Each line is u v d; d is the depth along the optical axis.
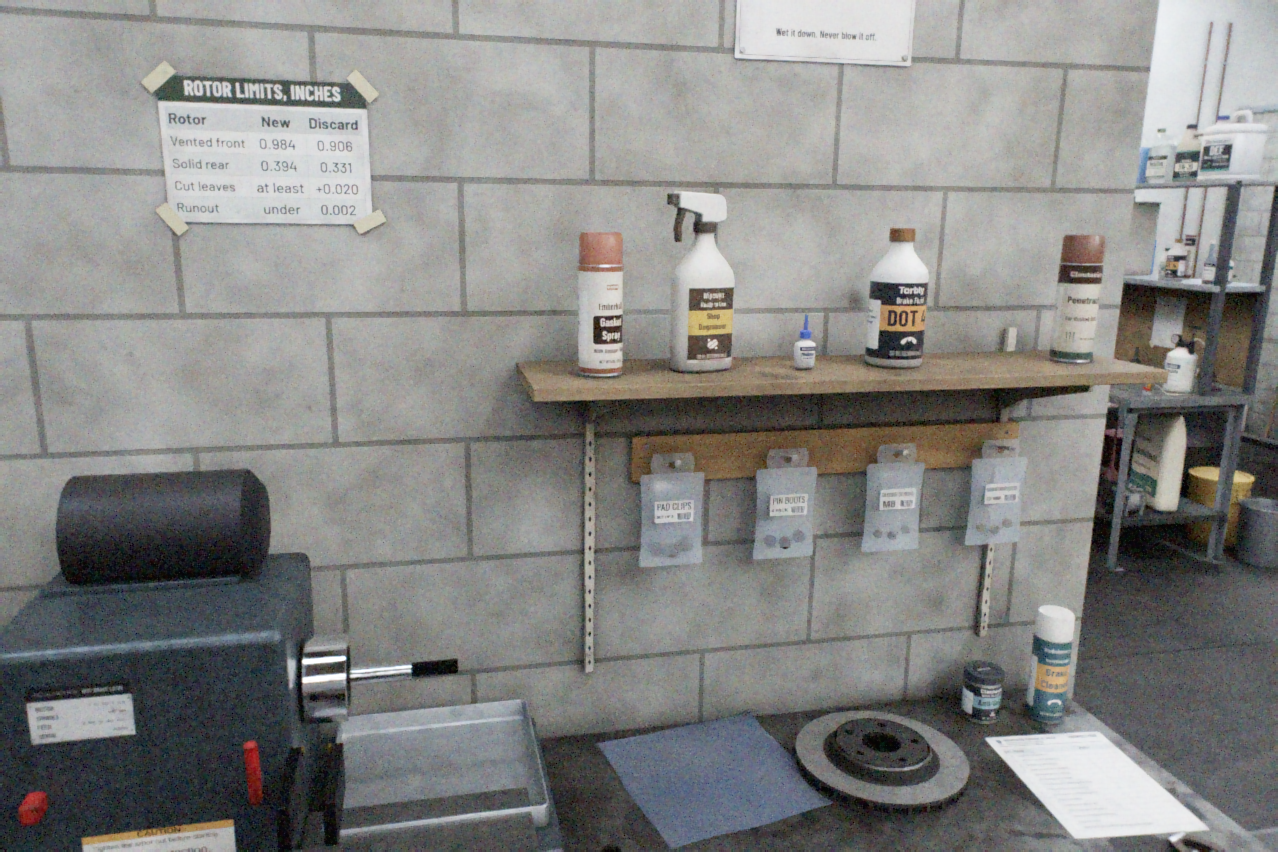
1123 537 5.498
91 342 1.403
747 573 1.717
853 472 1.719
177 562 1.289
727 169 1.550
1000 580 1.837
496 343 1.530
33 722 1.135
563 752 1.650
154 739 1.171
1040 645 1.749
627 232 1.537
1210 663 3.972
